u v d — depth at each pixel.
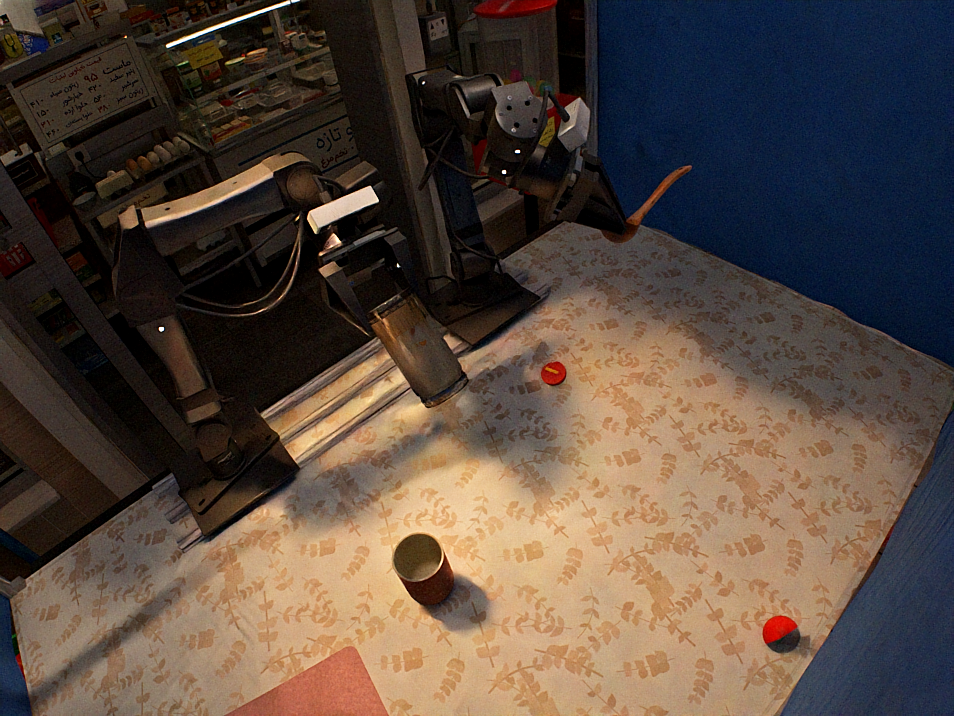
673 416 0.890
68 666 0.697
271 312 2.617
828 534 0.705
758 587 0.673
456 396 0.987
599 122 1.223
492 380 1.002
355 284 0.753
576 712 0.603
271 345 2.438
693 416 0.884
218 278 2.917
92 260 2.131
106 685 0.675
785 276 1.066
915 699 0.259
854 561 0.671
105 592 0.784
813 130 0.853
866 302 0.942
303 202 0.689
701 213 1.147
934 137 0.697
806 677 0.555
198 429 0.790
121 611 0.758
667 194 1.196
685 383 0.936
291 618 0.730
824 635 0.613
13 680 0.656
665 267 1.169
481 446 0.902
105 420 1.312
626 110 1.140
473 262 1.007
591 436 0.886
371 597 0.741
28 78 3.250
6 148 3.039
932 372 0.867
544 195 0.674
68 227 2.123
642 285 1.136
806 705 0.479
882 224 0.845
